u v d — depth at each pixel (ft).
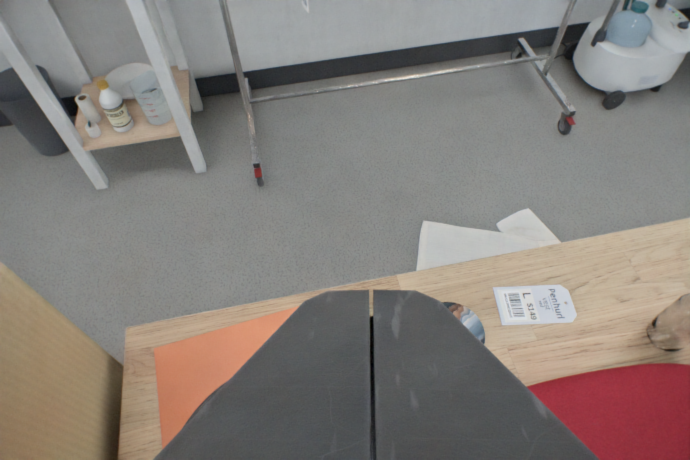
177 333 1.773
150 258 5.441
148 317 5.018
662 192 5.872
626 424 1.498
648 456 1.446
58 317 1.472
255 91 7.110
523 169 6.127
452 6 6.720
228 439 0.233
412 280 1.886
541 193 5.895
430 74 6.202
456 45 7.257
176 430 1.572
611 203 5.787
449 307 1.793
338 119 6.727
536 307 1.806
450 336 0.308
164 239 5.590
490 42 7.344
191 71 6.441
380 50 7.058
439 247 5.437
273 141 6.497
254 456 0.222
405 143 6.432
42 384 1.319
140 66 6.129
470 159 6.243
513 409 0.246
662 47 6.352
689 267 1.899
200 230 5.657
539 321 1.773
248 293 5.162
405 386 0.264
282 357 0.293
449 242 5.473
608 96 6.564
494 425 0.236
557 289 1.849
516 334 1.749
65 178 6.170
